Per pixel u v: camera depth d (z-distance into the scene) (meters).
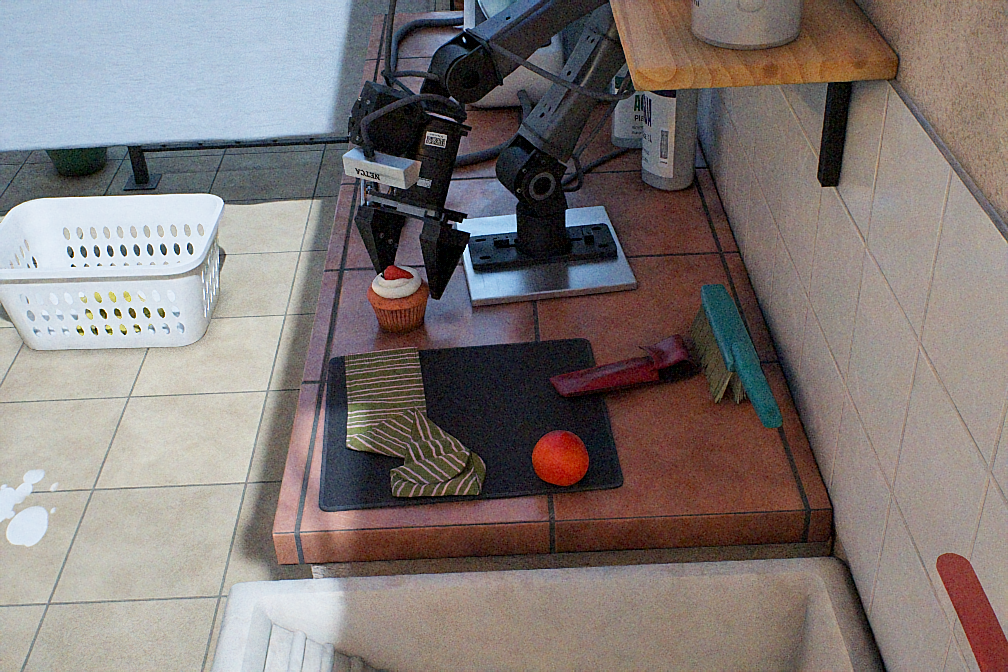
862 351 1.067
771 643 1.175
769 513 1.182
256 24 3.118
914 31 0.922
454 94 1.398
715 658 1.185
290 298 3.213
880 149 0.991
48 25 3.108
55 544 2.463
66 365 2.996
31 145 3.288
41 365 3.000
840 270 1.125
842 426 1.142
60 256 3.242
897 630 1.003
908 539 0.964
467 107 2.024
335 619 1.145
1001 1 0.761
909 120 0.918
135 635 2.250
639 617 1.151
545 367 1.392
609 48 1.454
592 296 1.519
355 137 1.395
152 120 3.262
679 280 1.542
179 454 2.688
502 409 1.330
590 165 1.810
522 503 1.206
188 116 3.258
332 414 1.335
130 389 2.900
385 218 1.469
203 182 3.808
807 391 1.271
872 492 1.056
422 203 1.408
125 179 3.849
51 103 3.225
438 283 1.457
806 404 1.278
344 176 1.828
